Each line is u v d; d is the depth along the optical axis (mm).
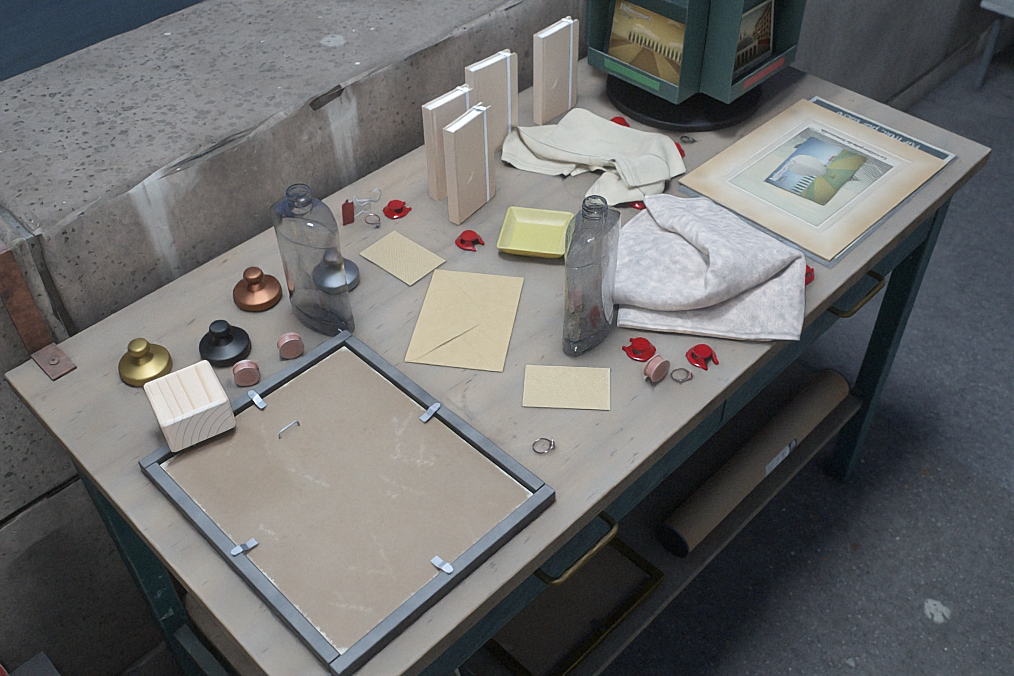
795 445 1663
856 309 1289
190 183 1211
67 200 1133
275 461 1017
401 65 1368
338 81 1315
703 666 1658
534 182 1374
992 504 1883
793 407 1687
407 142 1452
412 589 908
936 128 1458
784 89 1542
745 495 1593
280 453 1025
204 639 1673
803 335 1296
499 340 1149
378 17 1443
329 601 900
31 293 1128
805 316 1175
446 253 1267
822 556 1808
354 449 1027
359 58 1357
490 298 1201
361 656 855
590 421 1062
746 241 1170
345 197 1356
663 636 1699
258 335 1164
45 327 1138
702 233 1173
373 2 1478
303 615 890
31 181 1161
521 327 1167
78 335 1169
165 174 1187
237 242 1312
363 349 1122
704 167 1384
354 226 1310
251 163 1263
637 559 1526
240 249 1279
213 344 1127
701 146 1432
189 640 1476
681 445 1167
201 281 1235
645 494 1166
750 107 1482
